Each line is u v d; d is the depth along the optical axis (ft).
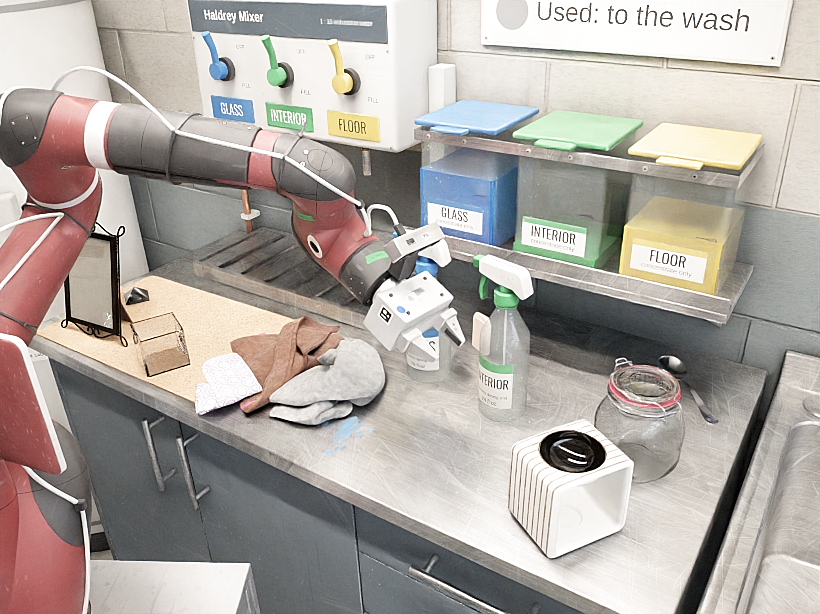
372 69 4.149
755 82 3.510
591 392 3.946
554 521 2.810
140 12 5.767
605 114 4.002
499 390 3.631
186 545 4.949
